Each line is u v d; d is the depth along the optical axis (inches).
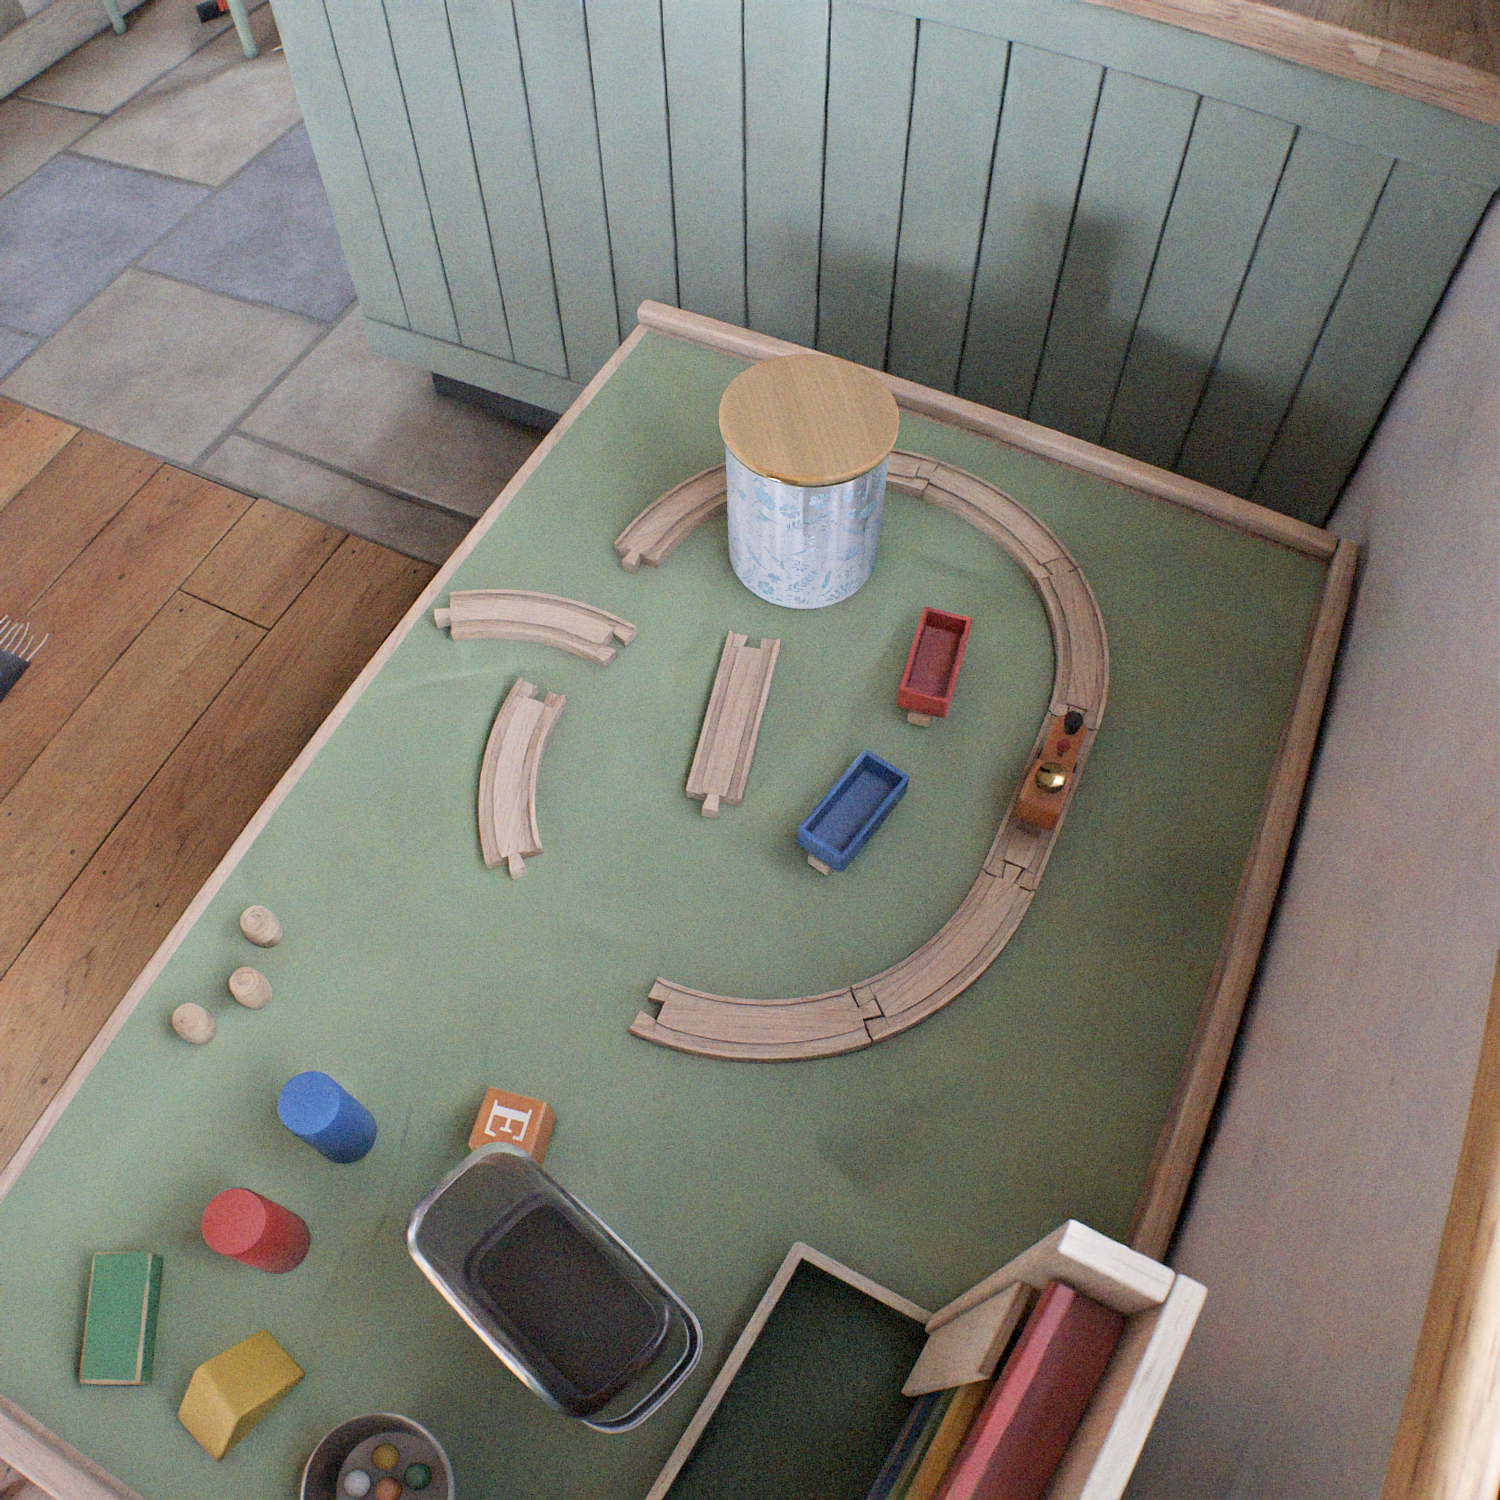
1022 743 35.54
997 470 41.24
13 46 96.25
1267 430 47.03
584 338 61.38
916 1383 22.66
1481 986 16.92
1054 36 37.90
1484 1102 13.30
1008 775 34.98
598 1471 25.53
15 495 71.25
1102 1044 30.77
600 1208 28.73
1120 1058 30.56
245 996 30.45
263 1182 28.93
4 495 71.22
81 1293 27.33
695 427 42.33
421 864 33.59
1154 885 33.11
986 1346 16.58
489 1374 26.64
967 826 34.13
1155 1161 29.15
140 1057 30.57
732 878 33.35
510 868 33.02
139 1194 28.67
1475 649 23.41
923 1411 22.44
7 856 58.03
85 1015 53.70
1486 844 18.98
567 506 40.44
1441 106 33.03
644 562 39.03
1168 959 31.96
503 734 35.38
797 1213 28.66
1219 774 34.94
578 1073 30.52
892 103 43.03
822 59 42.75
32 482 71.75
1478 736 21.37
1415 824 23.28
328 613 65.85
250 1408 24.98
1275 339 43.54
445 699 36.45
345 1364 26.68
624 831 34.12
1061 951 32.14
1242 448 48.35
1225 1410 19.45
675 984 31.28
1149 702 36.27
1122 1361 14.68
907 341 52.24
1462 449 30.11
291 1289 27.57
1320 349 42.90
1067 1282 15.73
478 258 59.85
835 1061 30.66
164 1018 31.15
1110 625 37.78
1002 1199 28.75
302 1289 27.58
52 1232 28.08
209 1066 30.49
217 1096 30.07
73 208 87.64
